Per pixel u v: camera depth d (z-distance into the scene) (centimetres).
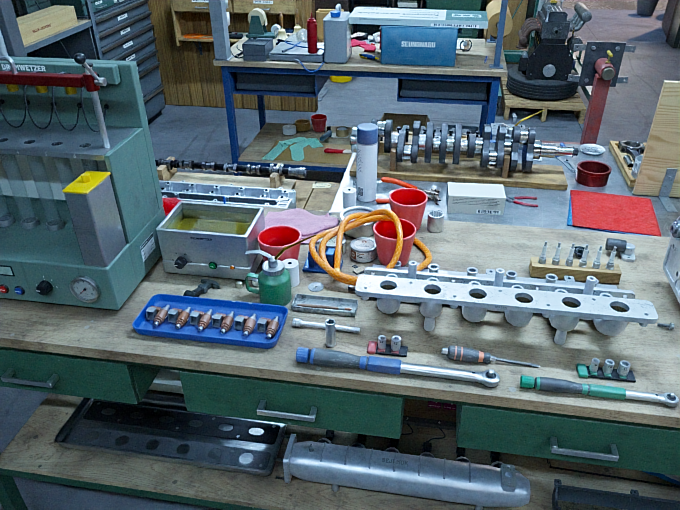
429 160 198.8
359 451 154.4
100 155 128.1
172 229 144.2
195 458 166.7
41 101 142.4
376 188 190.0
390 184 200.6
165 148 446.5
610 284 146.3
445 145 194.8
